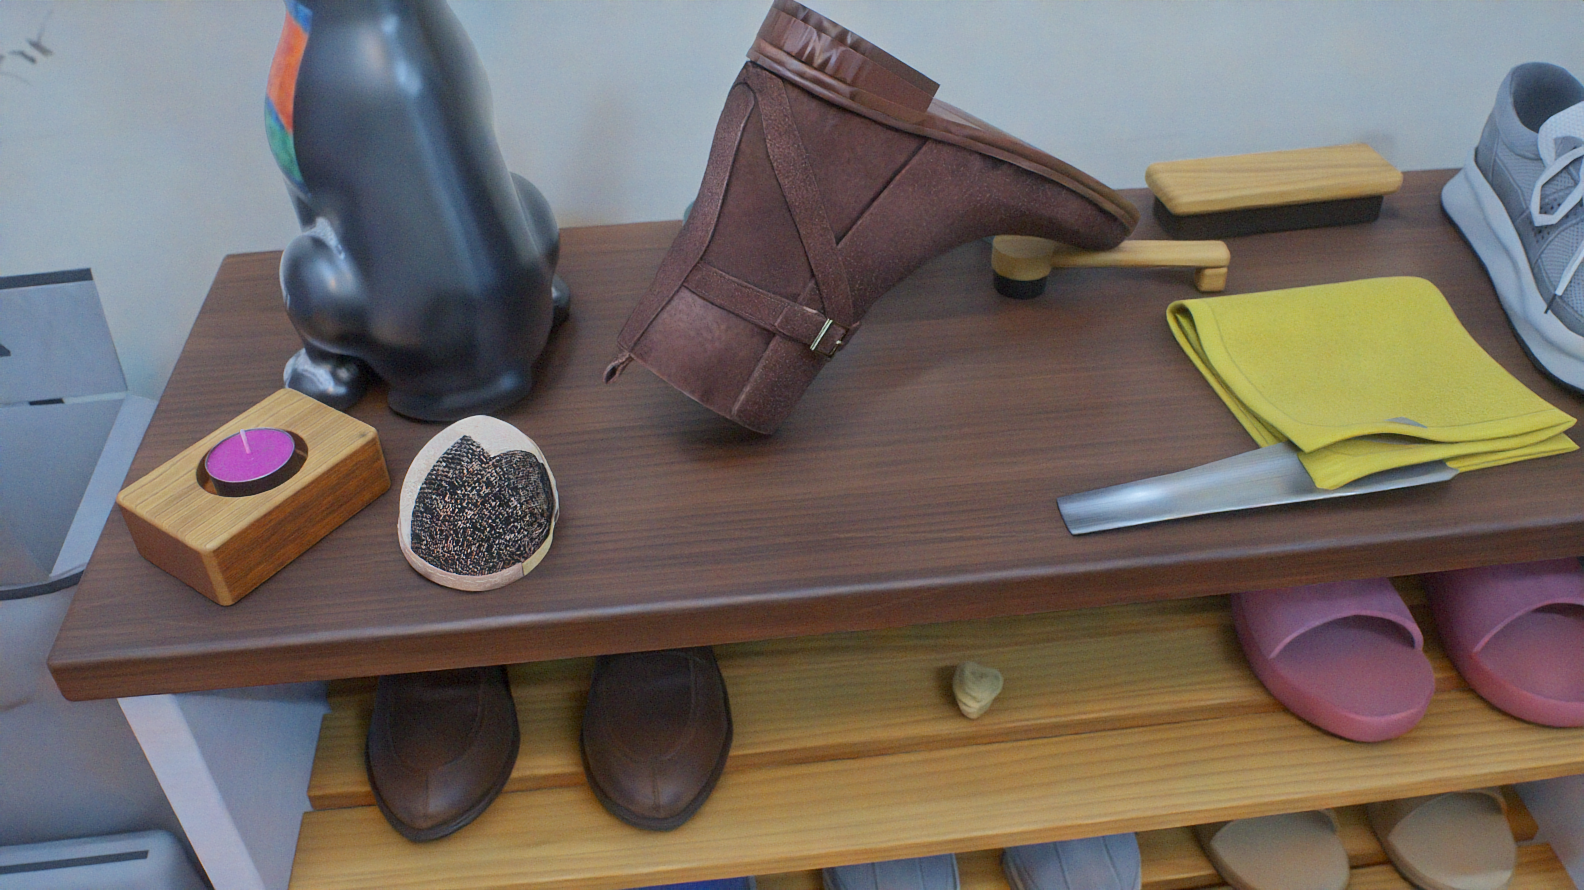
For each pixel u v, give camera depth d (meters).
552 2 0.760
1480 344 0.695
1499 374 0.657
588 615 0.552
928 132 0.577
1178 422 0.646
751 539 0.585
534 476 0.565
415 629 0.547
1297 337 0.679
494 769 0.736
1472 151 0.791
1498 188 0.750
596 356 0.701
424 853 0.713
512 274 0.621
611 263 0.777
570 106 0.800
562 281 0.730
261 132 0.787
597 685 0.761
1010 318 0.722
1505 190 0.741
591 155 0.821
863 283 0.604
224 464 0.575
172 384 0.688
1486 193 0.759
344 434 0.594
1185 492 0.597
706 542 0.584
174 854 0.778
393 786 0.716
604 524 0.595
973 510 0.598
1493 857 0.885
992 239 0.783
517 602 0.557
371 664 0.554
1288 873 0.881
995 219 0.622
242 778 0.647
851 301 0.605
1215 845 0.902
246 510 0.554
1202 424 0.644
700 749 0.733
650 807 0.706
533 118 0.802
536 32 0.769
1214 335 0.676
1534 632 0.795
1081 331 0.711
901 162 0.581
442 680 0.755
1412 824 0.912
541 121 0.804
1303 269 0.758
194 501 0.559
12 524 0.826
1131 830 0.731
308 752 0.758
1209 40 0.820
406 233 0.597
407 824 0.708
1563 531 0.589
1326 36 0.826
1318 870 0.882
